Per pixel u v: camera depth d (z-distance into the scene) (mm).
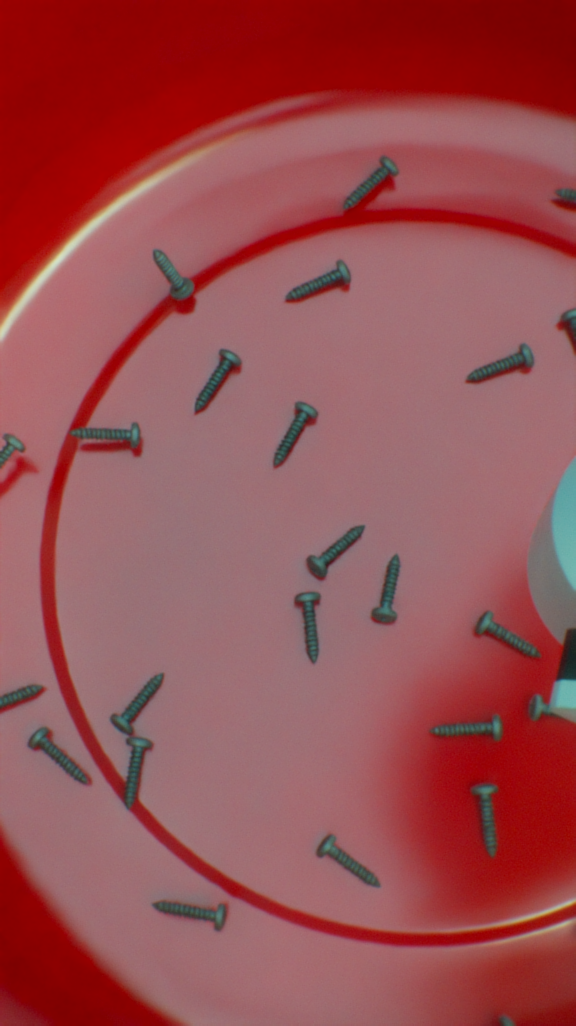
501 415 583
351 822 555
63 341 588
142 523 574
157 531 573
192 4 553
